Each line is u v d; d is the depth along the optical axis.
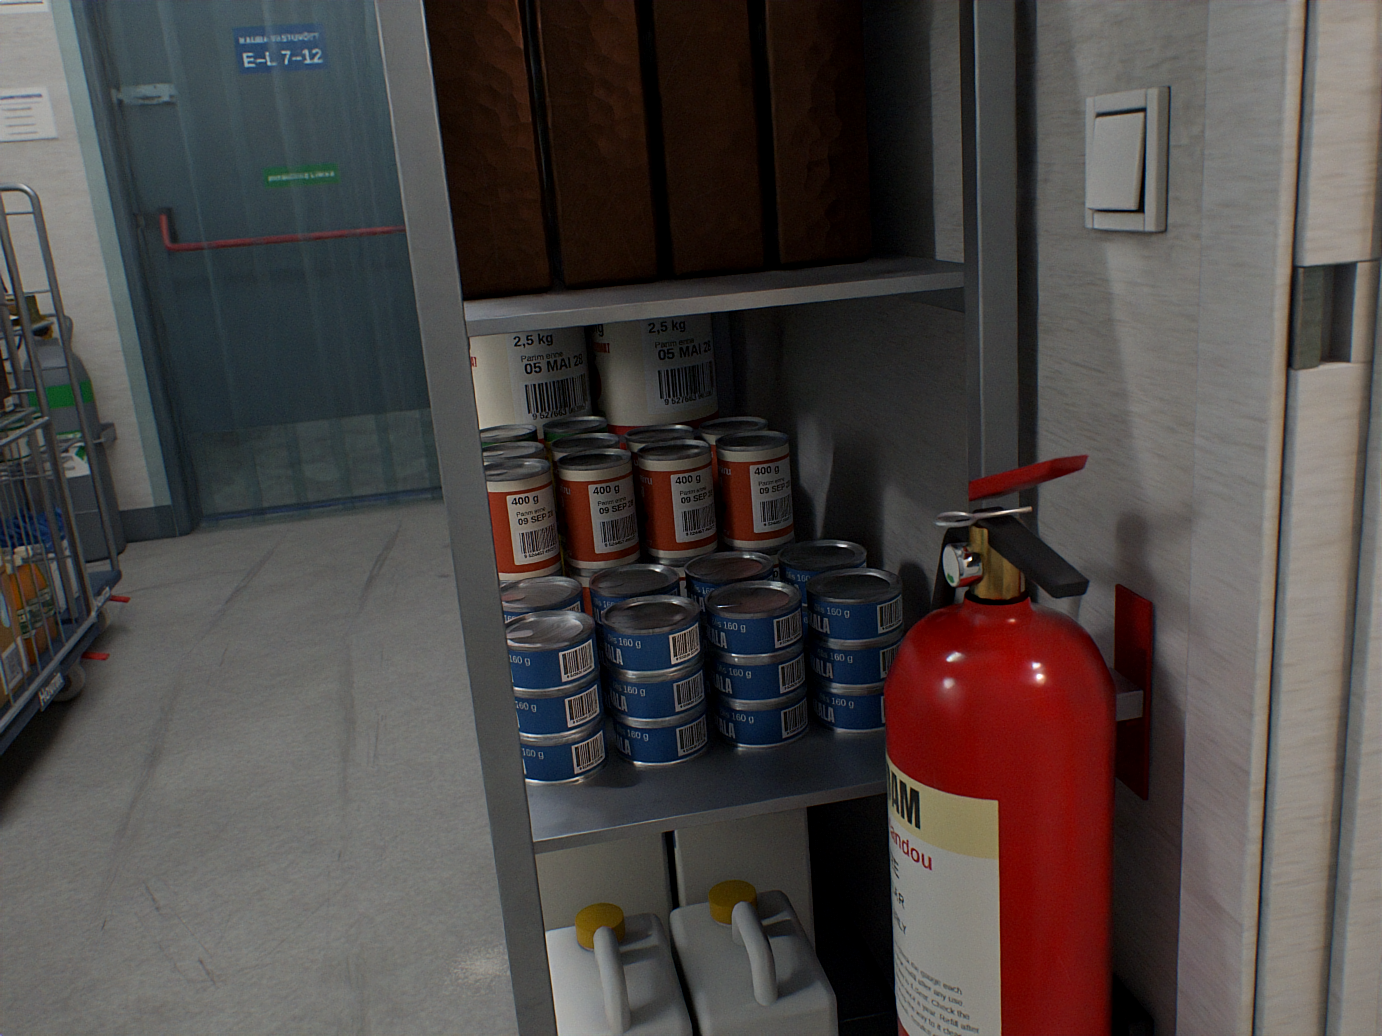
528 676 0.989
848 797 0.977
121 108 4.094
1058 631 0.745
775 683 1.034
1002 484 0.707
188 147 4.165
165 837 2.223
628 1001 1.084
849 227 1.014
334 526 4.278
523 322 0.832
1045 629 0.745
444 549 3.891
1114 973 0.892
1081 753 0.725
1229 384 0.646
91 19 3.927
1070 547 0.874
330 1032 1.663
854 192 1.007
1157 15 0.688
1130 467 0.779
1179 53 0.672
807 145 0.989
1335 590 0.647
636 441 1.279
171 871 2.106
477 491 0.825
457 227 0.951
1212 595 0.687
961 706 0.724
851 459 1.365
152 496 4.259
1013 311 0.870
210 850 2.165
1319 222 0.591
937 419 1.095
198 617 3.426
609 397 1.500
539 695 0.994
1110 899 0.781
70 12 3.843
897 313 1.161
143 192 4.172
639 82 0.951
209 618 3.410
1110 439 0.799
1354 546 0.643
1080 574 0.669
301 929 1.906
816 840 1.770
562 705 0.999
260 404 4.423
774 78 0.973
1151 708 0.791
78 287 4.046
